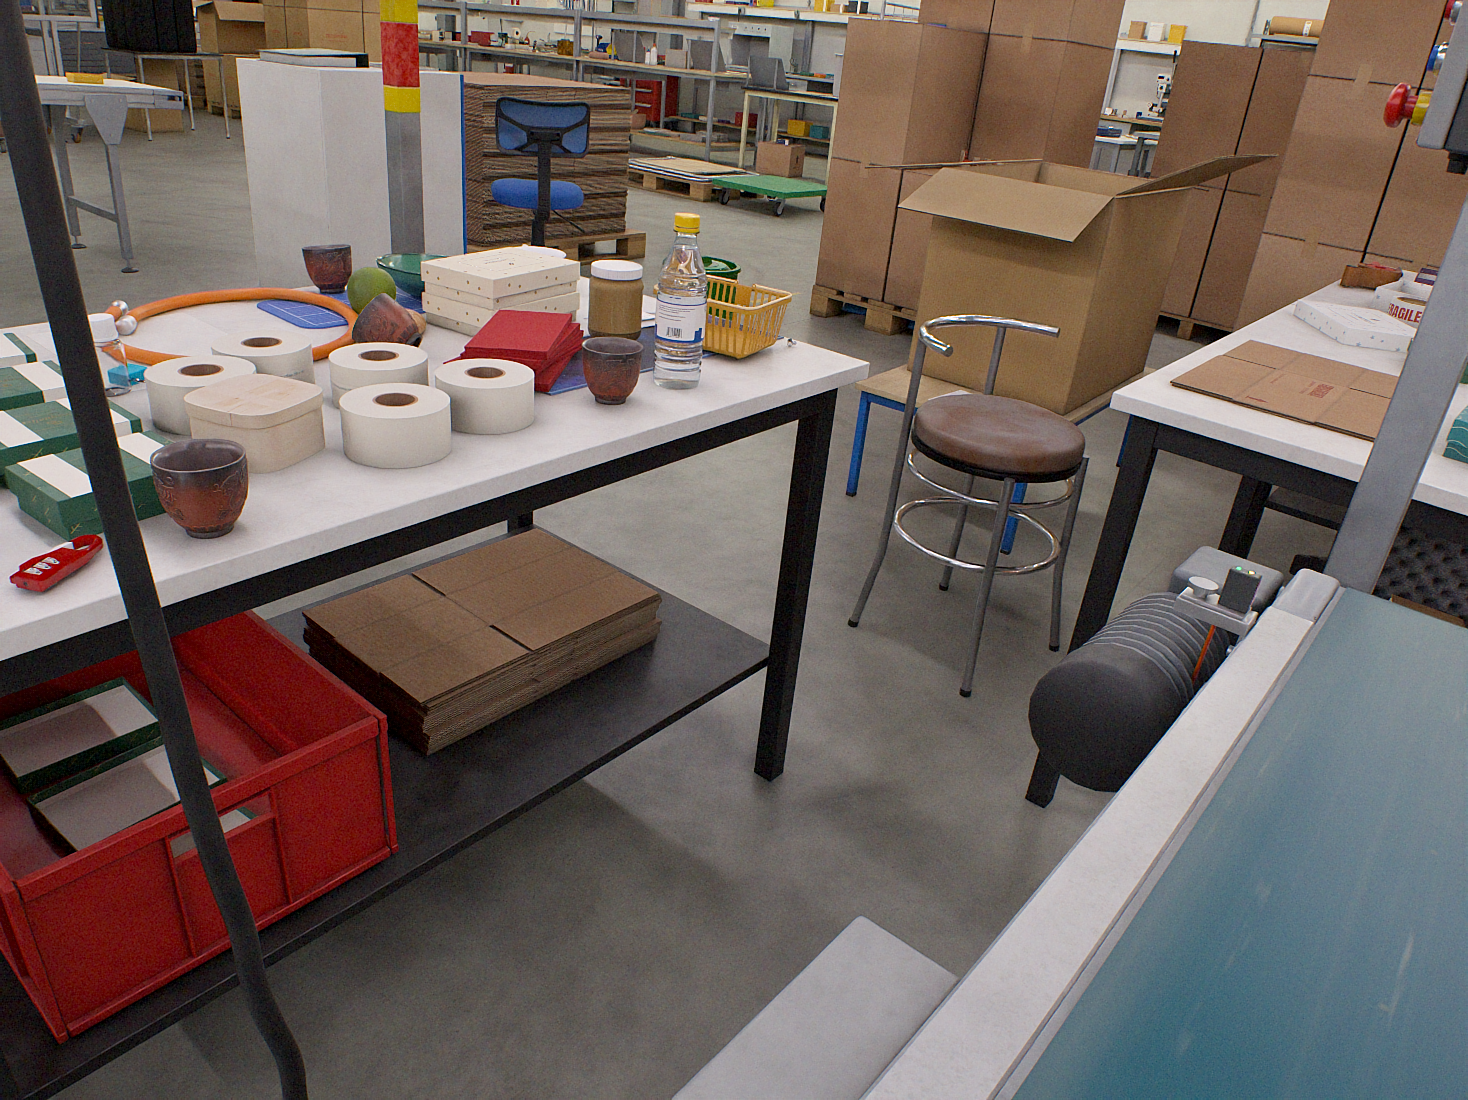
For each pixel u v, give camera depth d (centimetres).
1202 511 318.6
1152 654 83.6
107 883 96.2
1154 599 93.9
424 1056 128.5
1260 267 409.1
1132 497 155.4
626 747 151.0
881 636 232.7
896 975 46.2
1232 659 76.6
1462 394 170.2
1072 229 243.0
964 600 251.7
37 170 34.9
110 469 40.0
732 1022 137.6
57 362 121.0
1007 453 196.0
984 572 205.2
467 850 161.7
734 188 787.3
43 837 120.5
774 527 279.5
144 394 113.8
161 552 82.4
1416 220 369.3
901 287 468.3
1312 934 49.7
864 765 190.3
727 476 308.6
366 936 144.6
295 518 89.9
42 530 83.8
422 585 167.2
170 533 85.4
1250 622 81.3
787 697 176.5
